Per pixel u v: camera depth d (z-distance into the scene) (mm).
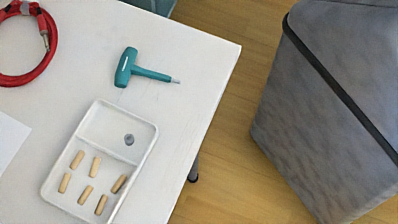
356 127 986
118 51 877
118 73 839
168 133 830
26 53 870
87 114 816
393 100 833
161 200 793
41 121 830
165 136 829
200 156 1549
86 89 851
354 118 974
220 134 1574
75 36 884
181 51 881
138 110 842
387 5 794
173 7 1641
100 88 853
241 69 1651
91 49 877
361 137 991
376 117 906
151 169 809
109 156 810
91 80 857
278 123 1315
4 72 857
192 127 835
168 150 821
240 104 1610
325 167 1217
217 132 1576
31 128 825
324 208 1372
